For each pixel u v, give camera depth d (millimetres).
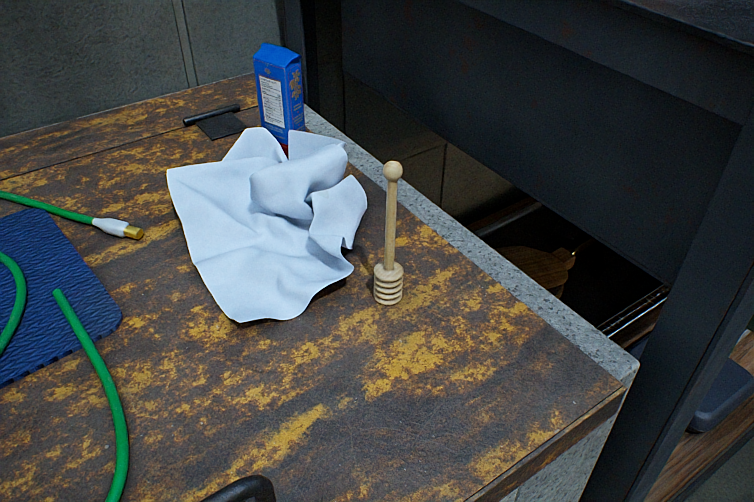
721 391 812
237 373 386
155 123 624
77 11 599
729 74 326
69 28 603
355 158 587
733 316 374
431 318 424
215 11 678
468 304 435
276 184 463
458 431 357
